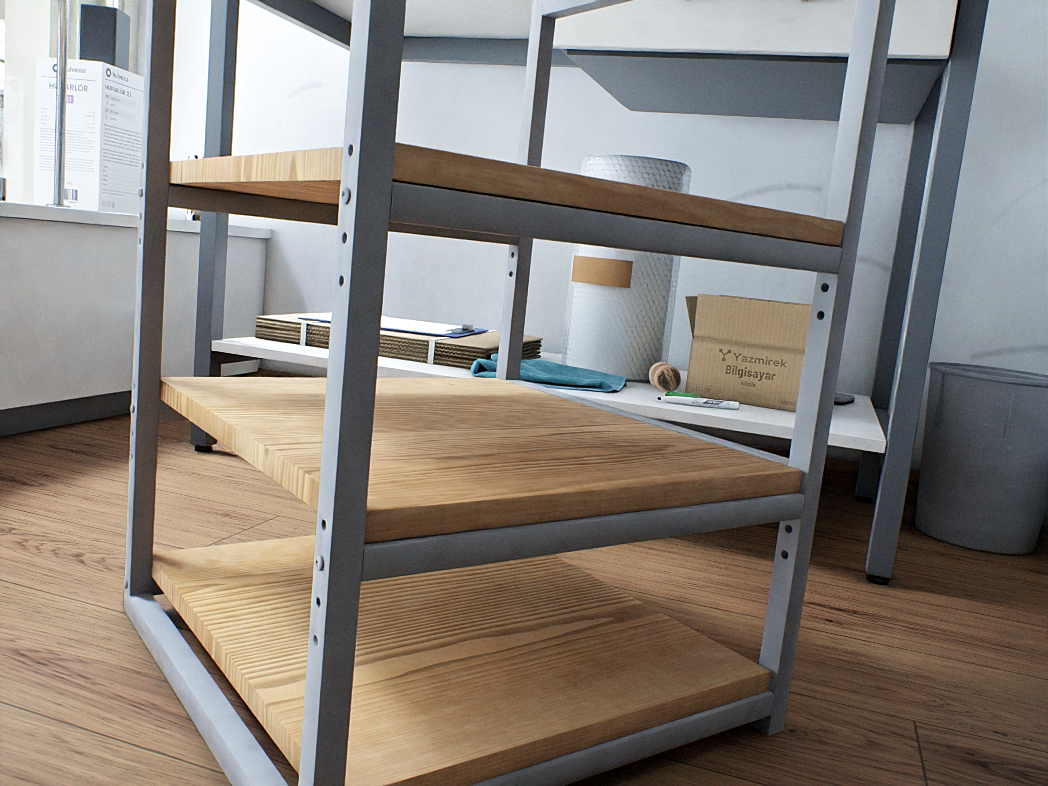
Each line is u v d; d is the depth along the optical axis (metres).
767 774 0.773
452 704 0.709
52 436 1.666
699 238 0.668
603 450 0.798
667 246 0.650
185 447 1.685
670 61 1.375
